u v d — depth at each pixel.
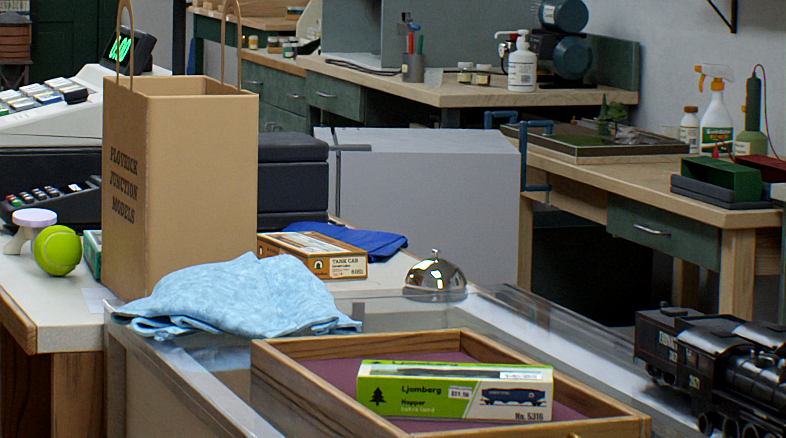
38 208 3.264
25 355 3.010
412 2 6.711
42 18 10.680
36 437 3.022
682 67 5.954
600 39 6.387
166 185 2.633
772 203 4.477
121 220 2.767
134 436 2.567
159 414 2.442
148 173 2.627
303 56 7.263
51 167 3.461
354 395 2.098
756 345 1.951
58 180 3.465
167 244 2.638
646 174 5.007
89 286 2.866
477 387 1.992
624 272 5.862
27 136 3.467
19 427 3.014
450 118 6.053
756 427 1.883
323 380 2.056
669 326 2.164
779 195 4.381
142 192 2.652
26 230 3.092
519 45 6.122
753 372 1.896
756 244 4.546
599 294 5.847
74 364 2.621
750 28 5.580
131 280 2.714
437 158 4.902
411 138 5.167
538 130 5.499
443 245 4.915
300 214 3.348
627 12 6.291
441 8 6.739
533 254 5.782
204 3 9.511
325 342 2.256
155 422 2.462
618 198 4.986
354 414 1.951
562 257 5.806
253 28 8.792
